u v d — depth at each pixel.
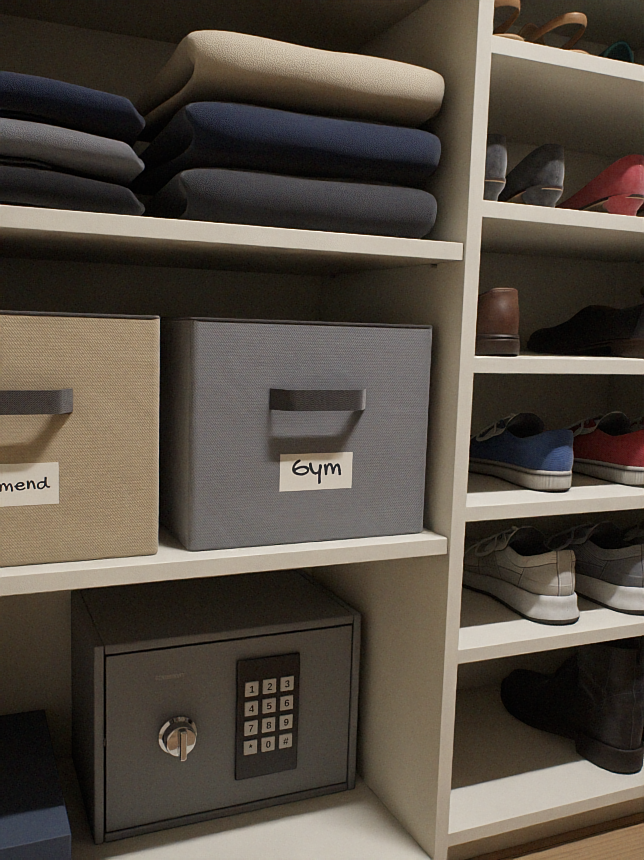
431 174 0.925
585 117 1.190
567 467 1.096
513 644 1.050
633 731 1.191
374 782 1.127
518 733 1.308
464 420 0.924
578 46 1.387
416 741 1.019
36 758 1.000
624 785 1.167
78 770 1.122
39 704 1.169
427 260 0.911
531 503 1.032
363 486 0.918
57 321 0.766
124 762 0.996
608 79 1.011
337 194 0.845
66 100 0.749
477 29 0.868
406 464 0.936
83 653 1.049
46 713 1.174
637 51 1.429
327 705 1.099
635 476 1.157
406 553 0.921
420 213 0.883
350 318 1.165
